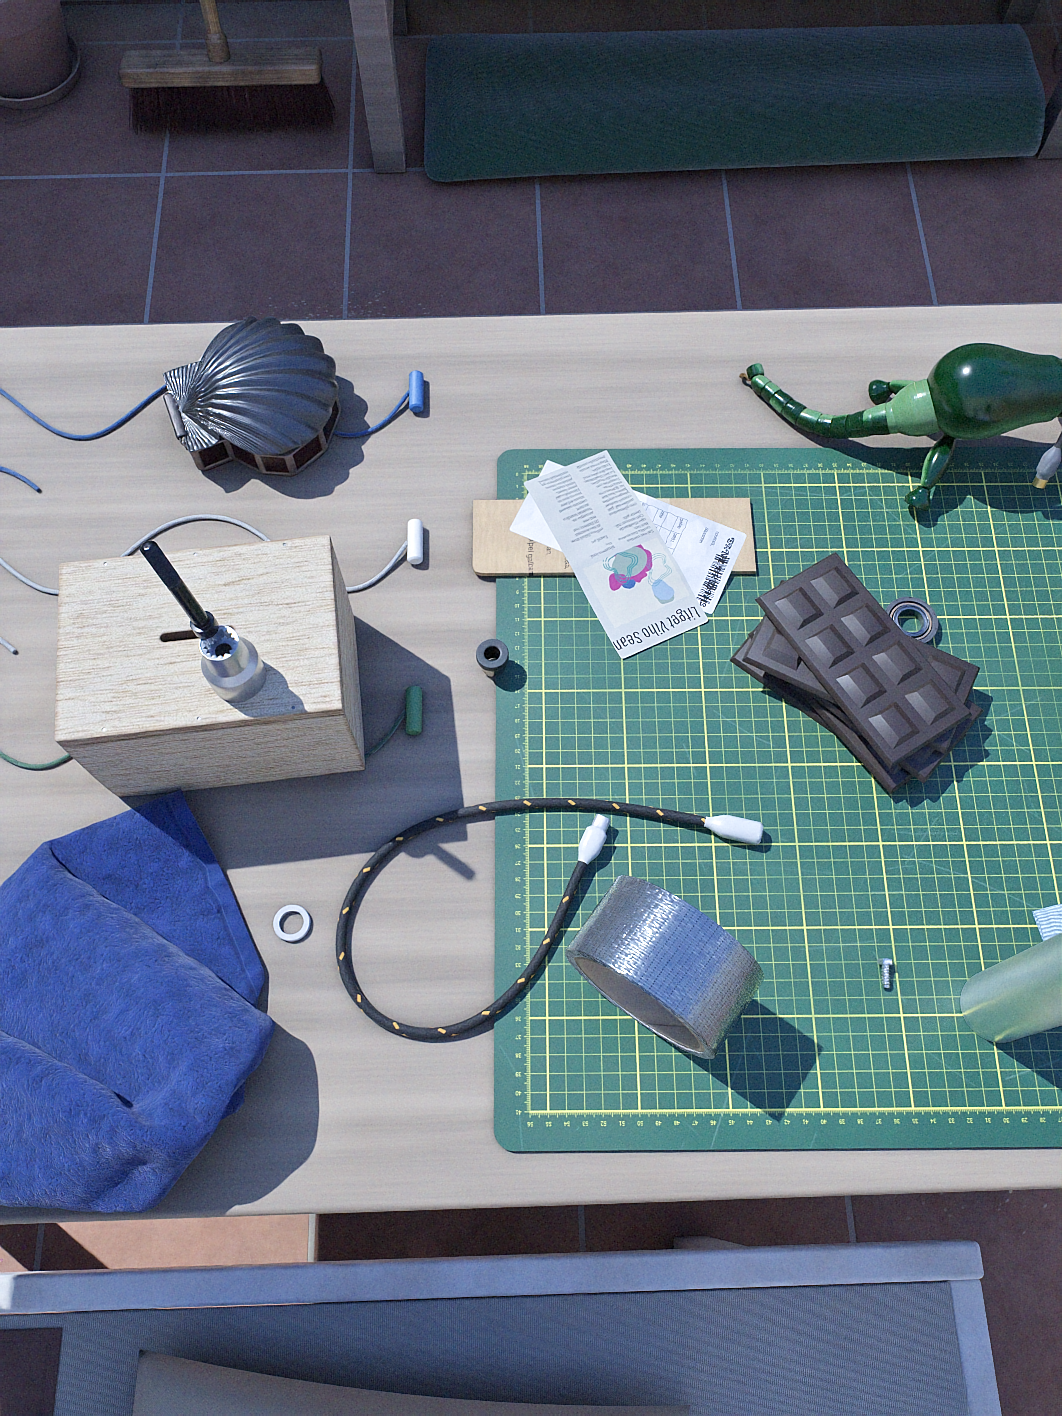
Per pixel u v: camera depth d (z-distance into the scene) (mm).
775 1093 652
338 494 800
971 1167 641
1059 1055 660
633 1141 643
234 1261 1303
